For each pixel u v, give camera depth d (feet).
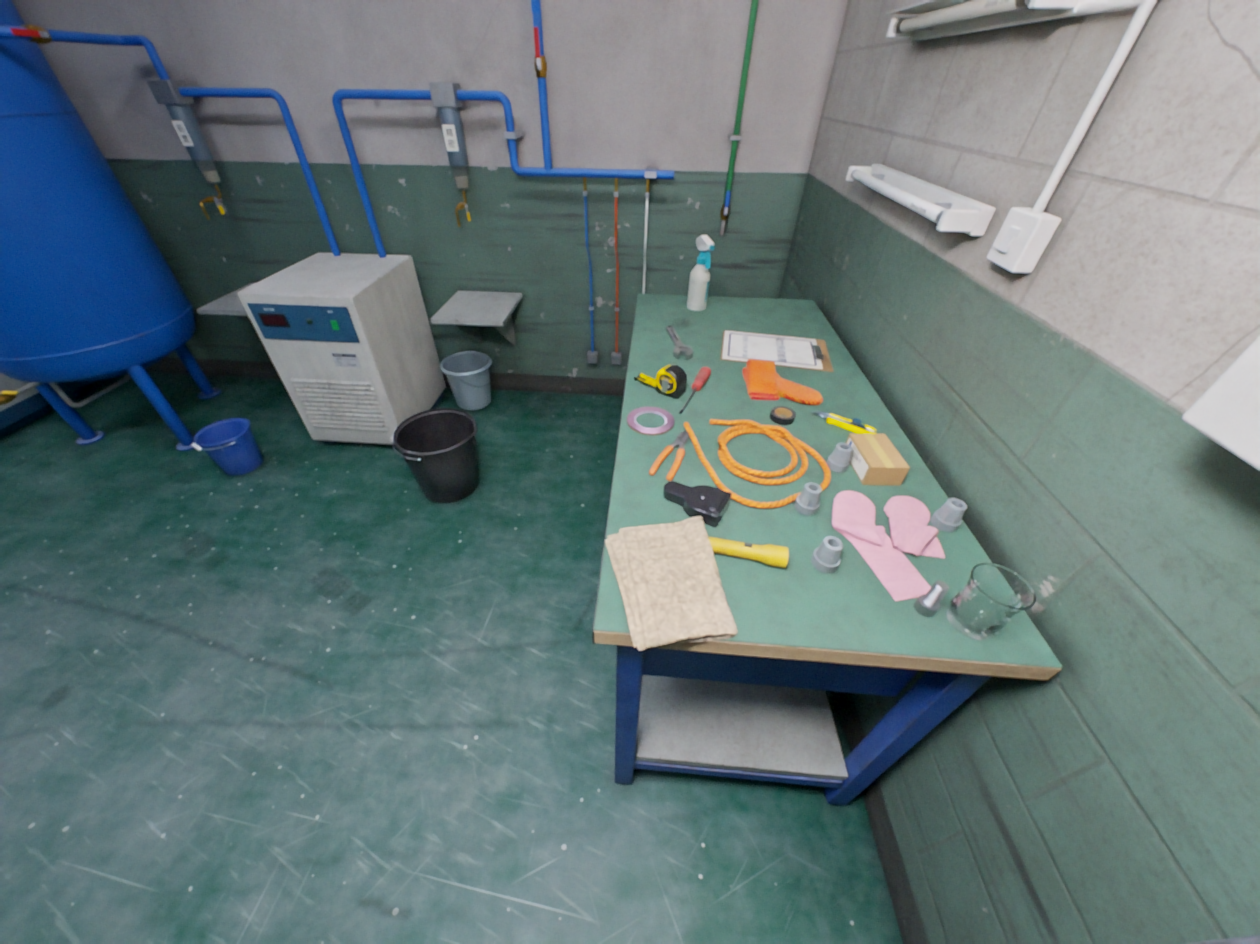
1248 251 1.681
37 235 5.775
